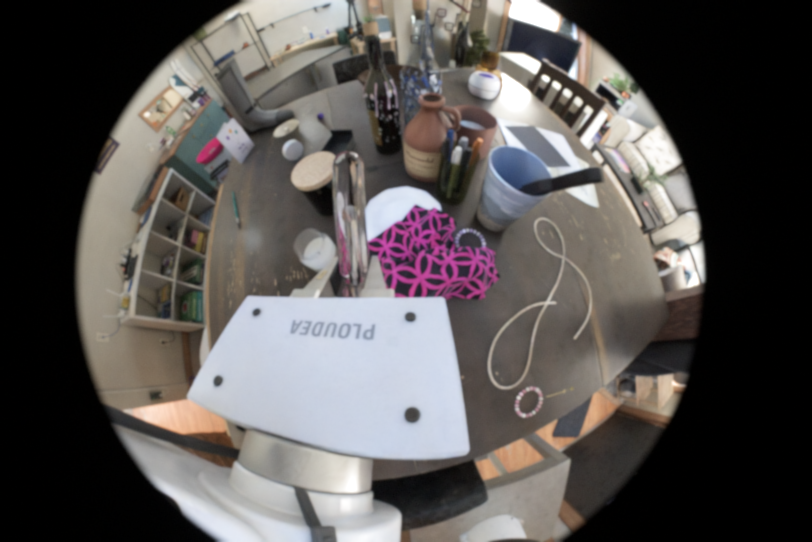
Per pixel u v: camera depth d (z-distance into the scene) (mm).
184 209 1304
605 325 290
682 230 628
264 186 487
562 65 1051
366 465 59
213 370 73
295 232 426
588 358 281
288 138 518
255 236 440
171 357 1102
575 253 343
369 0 1095
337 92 612
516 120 474
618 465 370
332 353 85
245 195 491
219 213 491
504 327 323
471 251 295
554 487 240
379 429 58
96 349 396
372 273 154
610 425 706
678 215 703
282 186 475
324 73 1031
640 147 904
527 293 337
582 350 288
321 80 1062
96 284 486
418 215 393
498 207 292
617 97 831
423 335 91
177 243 1178
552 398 274
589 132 885
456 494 221
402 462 278
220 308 400
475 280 304
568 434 847
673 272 504
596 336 289
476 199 401
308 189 325
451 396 66
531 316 325
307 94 1065
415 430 57
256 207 468
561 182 174
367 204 423
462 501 206
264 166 517
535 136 446
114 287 657
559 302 323
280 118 555
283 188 472
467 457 267
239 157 530
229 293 407
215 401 60
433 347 85
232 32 963
